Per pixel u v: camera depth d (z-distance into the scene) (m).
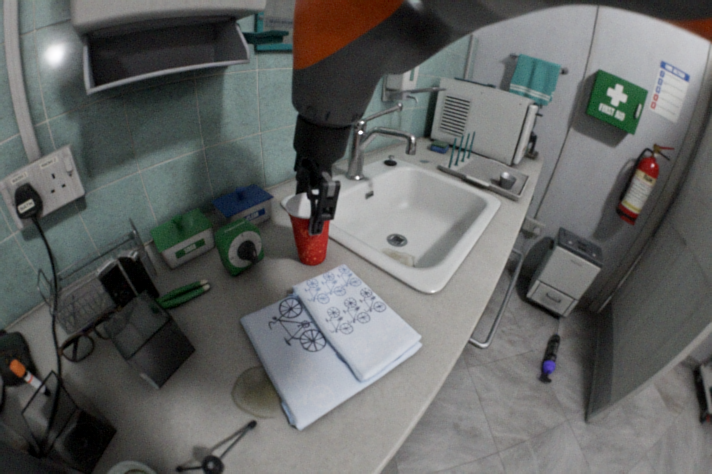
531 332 1.381
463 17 0.134
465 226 0.794
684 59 0.590
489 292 0.437
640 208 0.996
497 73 1.350
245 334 0.320
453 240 0.772
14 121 0.125
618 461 0.658
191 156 0.449
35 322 0.200
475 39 1.268
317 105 0.265
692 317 0.514
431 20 0.220
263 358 0.286
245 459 0.192
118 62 0.241
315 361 0.297
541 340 1.331
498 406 1.012
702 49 0.479
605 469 0.648
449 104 1.065
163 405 0.210
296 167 0.415
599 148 1.151
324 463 0.206
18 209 0.150
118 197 0.344
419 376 0.304
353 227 0.722
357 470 0.204
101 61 0.216
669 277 0.777
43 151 0.190
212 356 0.282
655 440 0.670
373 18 0.201
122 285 0.277
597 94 0.962
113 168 0.318
